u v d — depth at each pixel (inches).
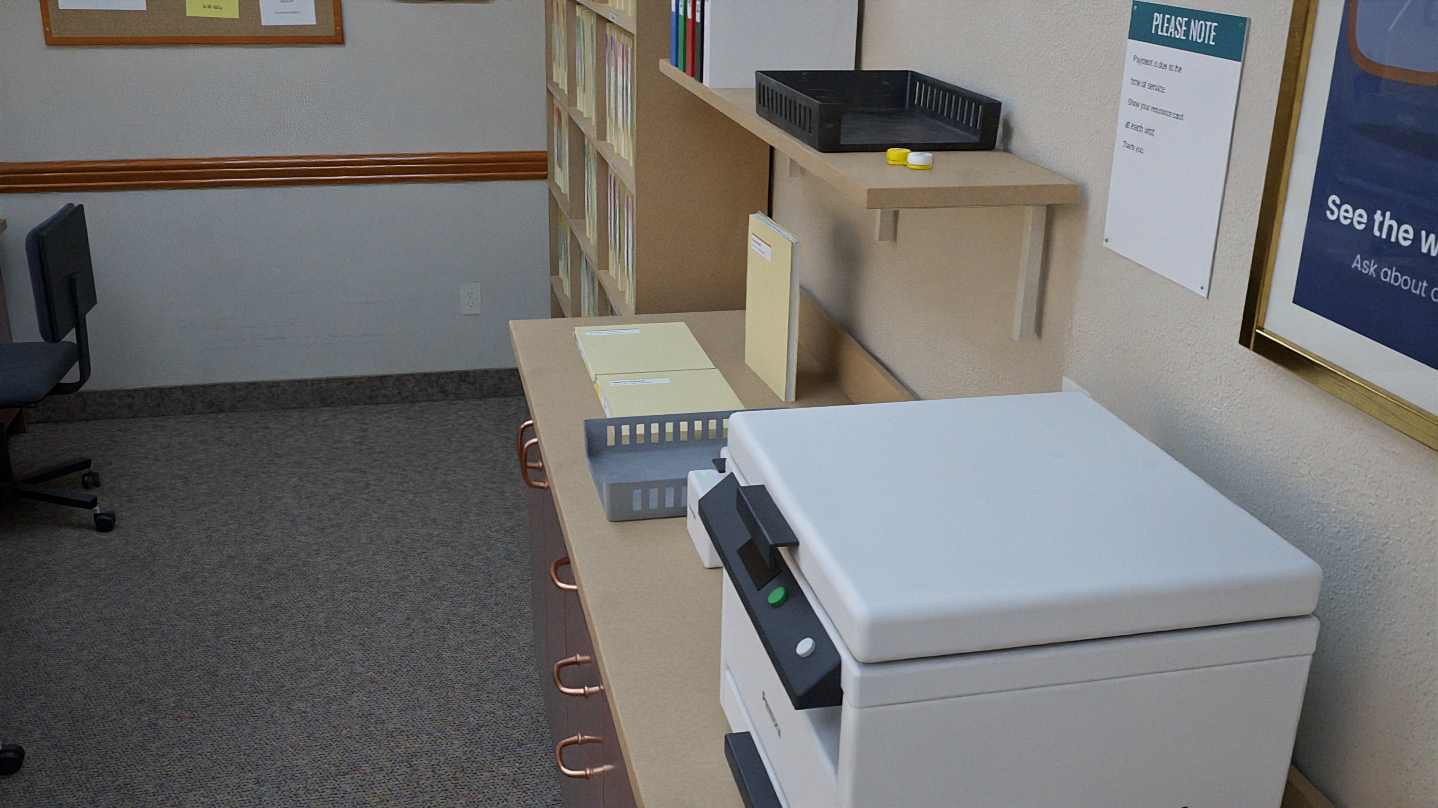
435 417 187.18
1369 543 45.66
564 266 179.89
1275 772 45.04
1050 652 41.09
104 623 132.71
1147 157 57.85
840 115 68.00
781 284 93.96
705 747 56.46
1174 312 56.75
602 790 76.33
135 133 171.93
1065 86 64.92
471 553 148.98
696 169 115.44
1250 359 51.71
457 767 112.42
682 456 85.40
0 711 117.99
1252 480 52.03
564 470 83.27
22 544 148.09
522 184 185.71
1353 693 46.88
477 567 145.93
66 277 143.09
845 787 41.29
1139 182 58.61
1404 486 43.85
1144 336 59.22
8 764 109.19
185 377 184.32
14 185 170.21
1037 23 67.36
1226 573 41.94
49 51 166.25
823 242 104.59
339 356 188.25
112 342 180.41
